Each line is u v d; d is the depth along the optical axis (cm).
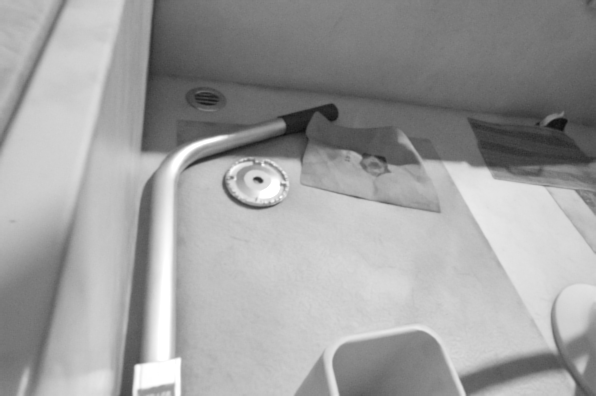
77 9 15.5
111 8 16.3
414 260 66.1
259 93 84.6
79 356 12.2
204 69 80.5
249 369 46.0
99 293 16.6
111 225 19.9
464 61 99.2
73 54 13.6
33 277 8.3
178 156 61.0
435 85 101.8
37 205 9.4
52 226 9.2
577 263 79.9
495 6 90.8
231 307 50.4
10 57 11.7
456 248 71.3
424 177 81.0
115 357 33.4
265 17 77.0
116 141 19.0
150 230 51.6
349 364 20.2
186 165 62.2
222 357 45.9
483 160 95.5
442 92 104.2
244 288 52.8
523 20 95.9
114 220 21.5
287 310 52.6
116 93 17.1
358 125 88.4
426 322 58.4
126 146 26.7
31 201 9.5
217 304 50.1
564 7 96.8
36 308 8.0
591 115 130.8
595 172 107.5
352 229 66.4
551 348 62.7
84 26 14.9
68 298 9.6
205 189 62.1
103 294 18.4
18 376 7.1
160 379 39.1
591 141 125.1
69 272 9.4
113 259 22.9
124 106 22.2
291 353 48.9
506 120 115.1
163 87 75.7
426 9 86.1
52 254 8.8
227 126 73.9
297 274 56.9
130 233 45.9
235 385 44.3
